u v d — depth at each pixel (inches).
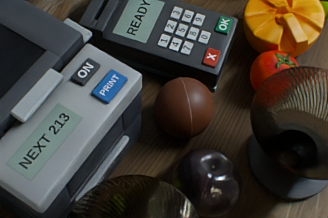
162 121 20.67
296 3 23.50
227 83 23.50
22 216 19.09
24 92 16.76
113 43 22.59
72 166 16.35
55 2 25.43
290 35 22.56
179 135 20.79
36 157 16.17
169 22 23.00
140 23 22.99
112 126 18.00
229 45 22.73
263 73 21.58
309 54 24.44
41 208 15.90
